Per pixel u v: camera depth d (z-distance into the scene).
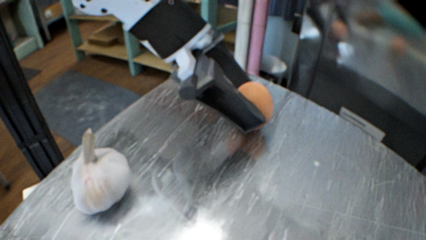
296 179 0.258
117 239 0.232
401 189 0.256
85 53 1.992
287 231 0.233
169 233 0.234
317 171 0.262
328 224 0.236
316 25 0.284
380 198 0.249
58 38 2.399
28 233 0.236
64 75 1.907
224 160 0.267
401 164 0.273
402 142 0.335
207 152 0.272
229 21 1.303
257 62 1.200
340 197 0.249
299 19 0.330
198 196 0.249
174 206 0.245
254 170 0.262
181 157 0.270
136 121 0.296
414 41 0.198
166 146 0.277
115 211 0.244
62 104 1.703
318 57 0.332
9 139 1.586
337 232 0.232
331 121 0.299
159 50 0.199
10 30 2.132
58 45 2.281
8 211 1.318
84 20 2.637
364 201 0.247
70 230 0.237
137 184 0.256
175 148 0.275
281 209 0.243
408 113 0.291
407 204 0.247
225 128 0.288
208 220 0.239
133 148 0.277
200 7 1.444
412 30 0.188
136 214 0.242
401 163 0.274
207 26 0.188
